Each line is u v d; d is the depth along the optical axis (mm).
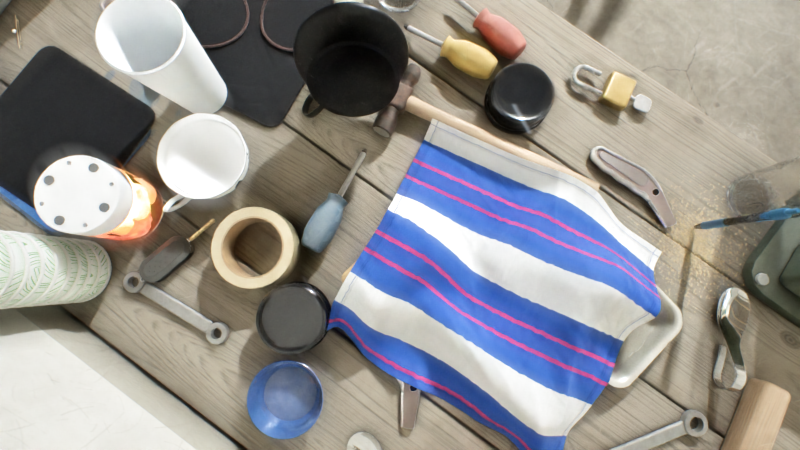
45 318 473
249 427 492
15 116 527
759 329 523
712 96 1472
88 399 405
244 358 501
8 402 344
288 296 475
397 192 520
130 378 476
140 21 435
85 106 531
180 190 475
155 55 476
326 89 464
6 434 318
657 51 1488
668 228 536
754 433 474
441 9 565
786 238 522
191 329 504
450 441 496
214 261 479
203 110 515
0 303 388
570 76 558
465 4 546
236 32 548
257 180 529
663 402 509
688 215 539
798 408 512
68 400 387
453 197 531
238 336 504
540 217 508
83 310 503
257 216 487
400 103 519
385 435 495
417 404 493
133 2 414
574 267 475
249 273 514
